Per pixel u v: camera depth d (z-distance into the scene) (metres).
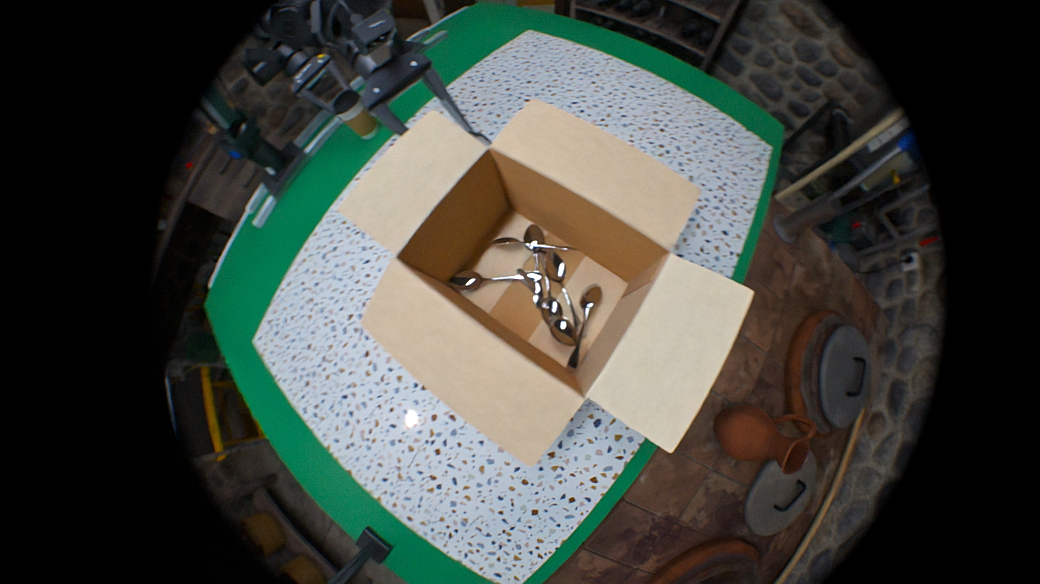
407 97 0.458
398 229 0.224
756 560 0.388
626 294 0.313
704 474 0.500
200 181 0.534
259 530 0.619
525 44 0.490
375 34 0.150
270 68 0.228
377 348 0.347
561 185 0.238
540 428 0.195
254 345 0.346
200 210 0.811
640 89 0.450
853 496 0.386
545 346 0.340
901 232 0.582
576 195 0.238
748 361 0.555
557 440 0.320
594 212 0.247
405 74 0.226
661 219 0.224
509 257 0.366
